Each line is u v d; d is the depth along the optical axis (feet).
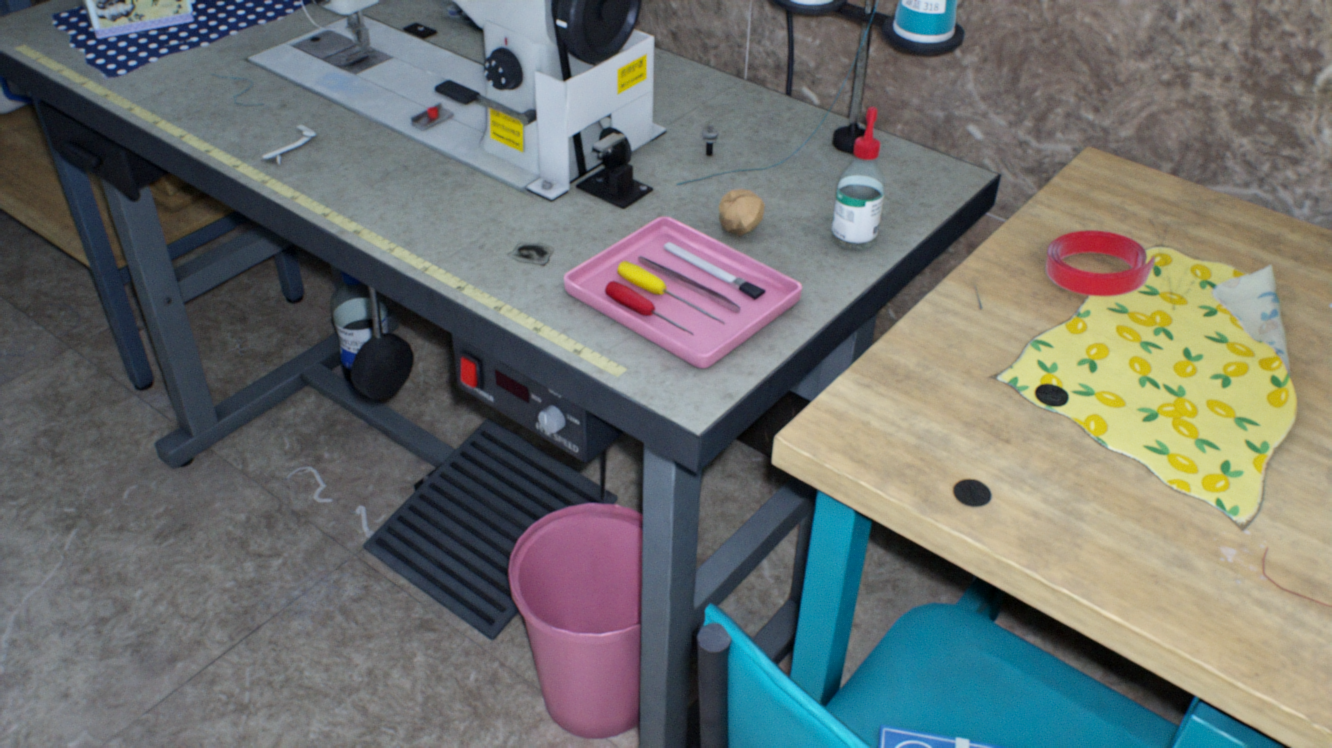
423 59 5.036
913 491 3.105
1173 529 3.022
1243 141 4.307
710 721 2.776
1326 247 3.990
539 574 5.358
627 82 4.289
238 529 6.374
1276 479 3.163
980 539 2.985
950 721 3.817
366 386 4.823
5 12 5.693
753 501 6.596
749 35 5.459
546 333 3.674
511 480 6.247
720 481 6.707
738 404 3.451
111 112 4.664
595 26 4.008
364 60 5.022
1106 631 2.843
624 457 6.837
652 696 4.809
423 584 5.931
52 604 5.978
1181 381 3.454
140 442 6.858
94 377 7.275
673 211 4.204
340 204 4.199
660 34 5.792
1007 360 3.515
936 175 4.419
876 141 3.852
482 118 4.666
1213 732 2.879
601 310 3.737
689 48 5.721
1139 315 3.687
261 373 7.331
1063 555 2.950
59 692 5.594
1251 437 3.279
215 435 6.771
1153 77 4.396
